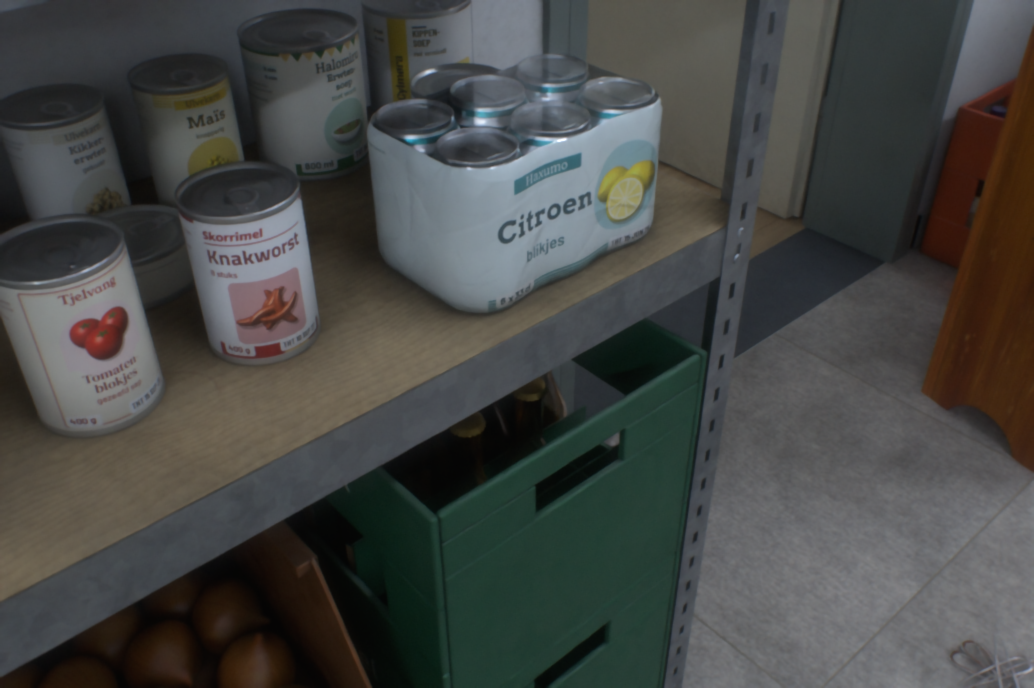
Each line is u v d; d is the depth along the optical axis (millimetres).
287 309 626
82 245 557
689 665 1271
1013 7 1927
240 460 567
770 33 704
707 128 2283
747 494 1519
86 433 583
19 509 537
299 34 818
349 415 599
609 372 951
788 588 1371
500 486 722
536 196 655
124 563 527
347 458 608
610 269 733
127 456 571
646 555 942
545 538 800
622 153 698
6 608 489
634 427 816
